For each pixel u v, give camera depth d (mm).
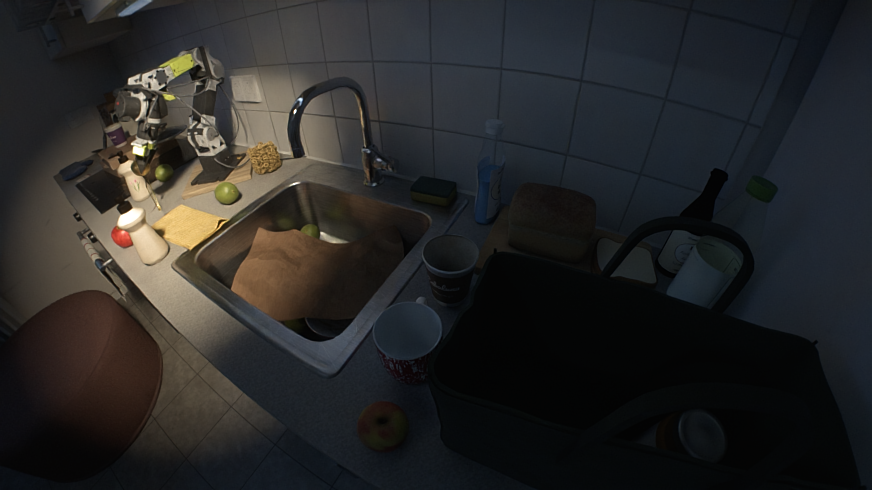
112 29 912
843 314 196
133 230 530
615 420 138
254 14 694
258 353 438
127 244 629
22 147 960
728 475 135
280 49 735
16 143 930
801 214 290
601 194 603
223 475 955
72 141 1180
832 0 230
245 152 994
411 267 572
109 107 1171
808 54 285
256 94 870
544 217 493
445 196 696
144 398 1083
